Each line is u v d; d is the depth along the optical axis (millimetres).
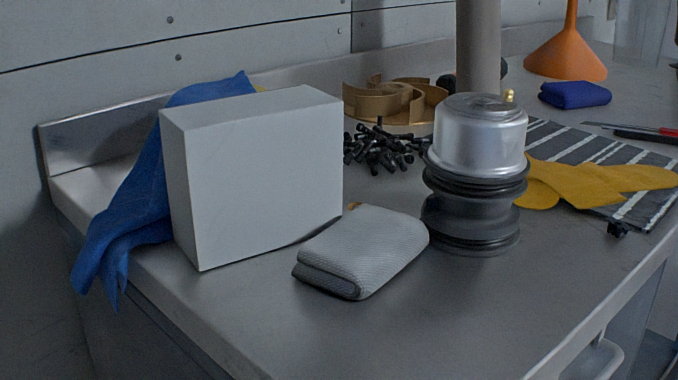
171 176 464
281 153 462
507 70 999
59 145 619
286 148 463
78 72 625
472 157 458
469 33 775
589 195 583
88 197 581
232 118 434
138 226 496
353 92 833
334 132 483
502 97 486
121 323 574
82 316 704
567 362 412
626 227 513
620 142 737
